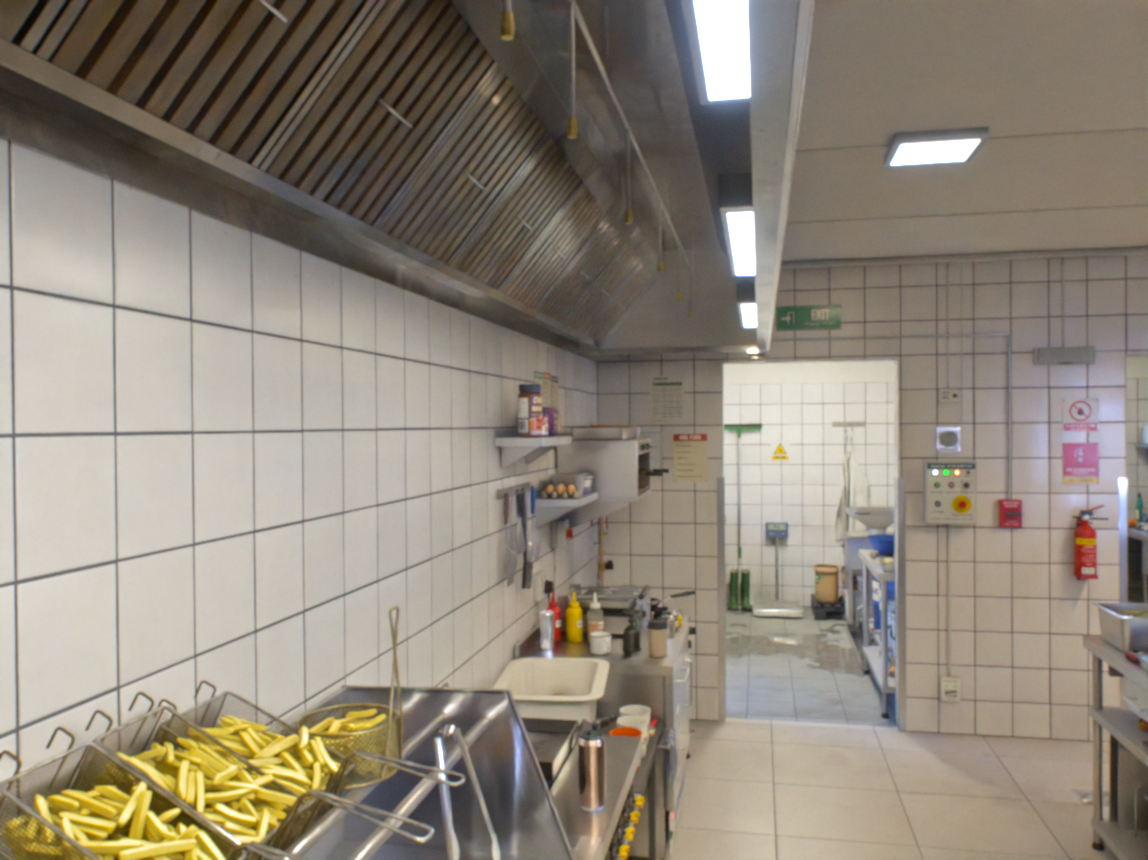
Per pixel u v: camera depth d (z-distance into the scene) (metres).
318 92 1.581
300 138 1.632
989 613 5.325
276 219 1.926
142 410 1.516
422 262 2.398
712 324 5.017
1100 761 3.892
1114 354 5.182
